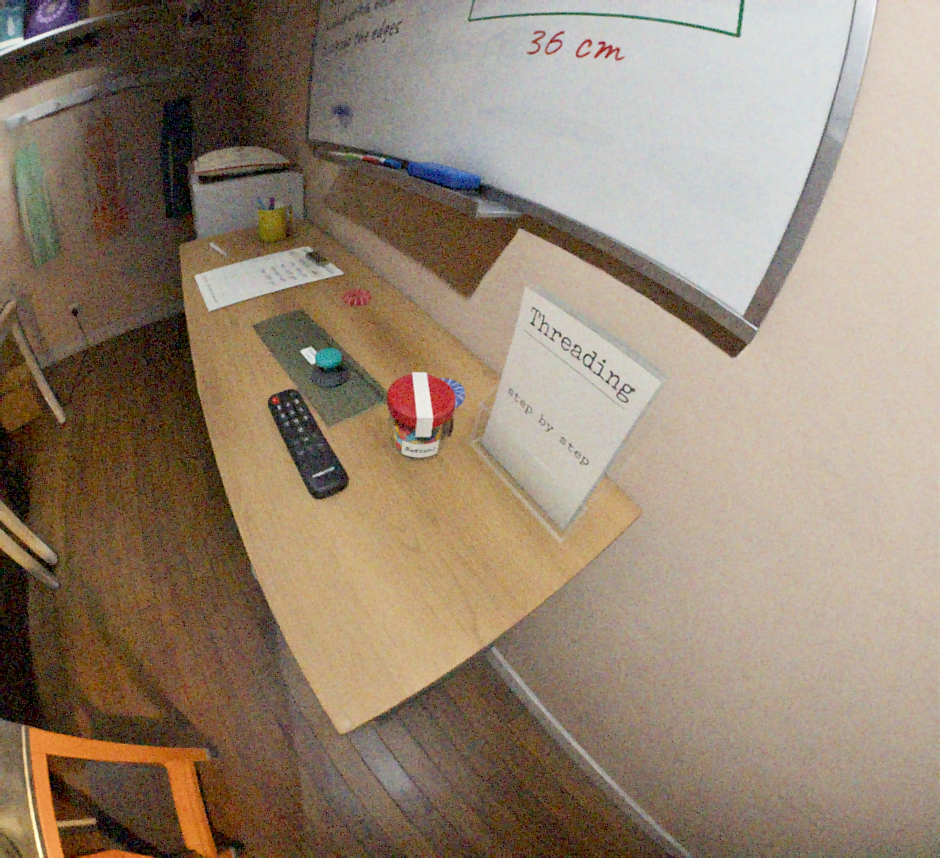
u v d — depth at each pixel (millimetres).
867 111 99
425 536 376
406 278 715
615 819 695
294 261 783
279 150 1116
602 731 694
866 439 203
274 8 776
